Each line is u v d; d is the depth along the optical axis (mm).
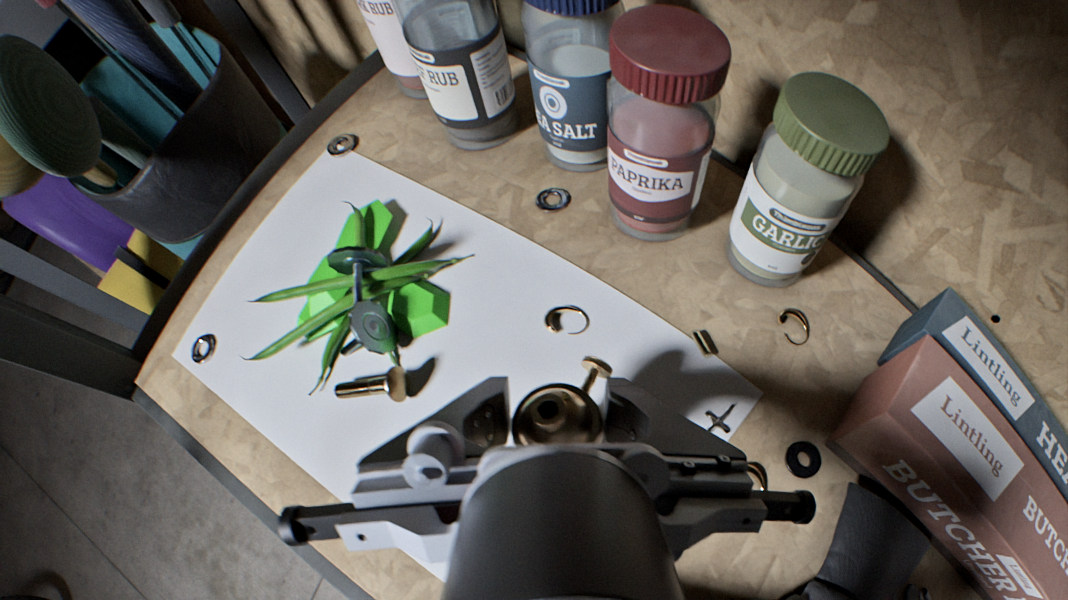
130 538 877
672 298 223
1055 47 79
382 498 96
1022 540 197
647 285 220
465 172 191
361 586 217
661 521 109
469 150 188
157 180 167
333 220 180
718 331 229
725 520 124
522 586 58
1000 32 85
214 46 151
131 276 316
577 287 213
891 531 234
